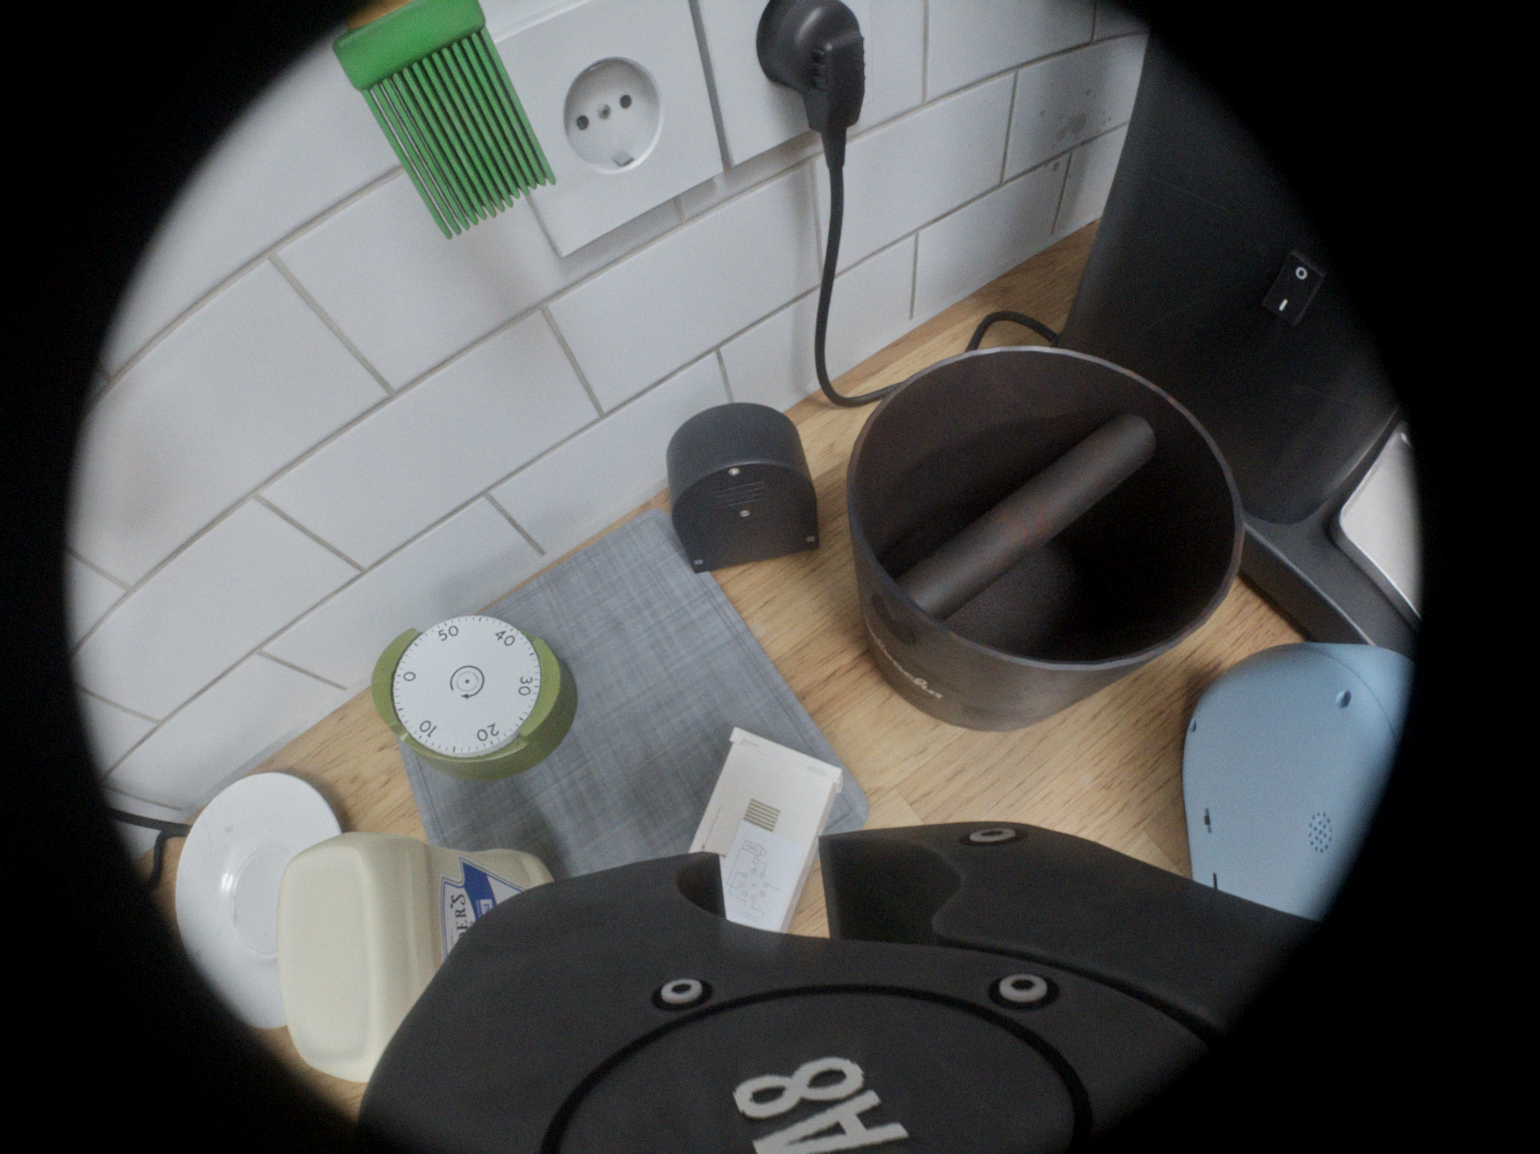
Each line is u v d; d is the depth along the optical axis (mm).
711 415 288
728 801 239
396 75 118
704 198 257
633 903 62
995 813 263
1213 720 226
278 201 167
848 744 289
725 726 300
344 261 193
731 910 221
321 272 191
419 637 283
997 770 272
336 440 239
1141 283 253
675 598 340
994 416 258
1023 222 398
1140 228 237
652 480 376
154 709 268
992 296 414
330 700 346
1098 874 51
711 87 216
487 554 339
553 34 170
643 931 54
